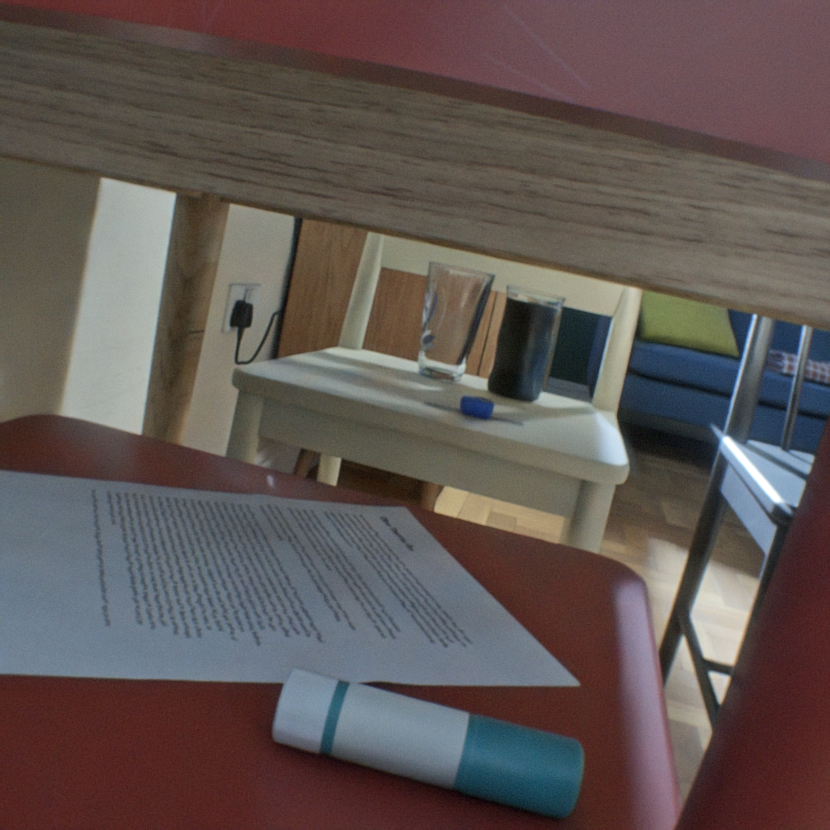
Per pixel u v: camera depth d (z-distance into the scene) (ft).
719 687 4.883
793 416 3.886
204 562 1.379
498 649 1.283
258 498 1.736
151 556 1.357
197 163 1.261
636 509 8.594
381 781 0.911
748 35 0.388
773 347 12.750
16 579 1.183
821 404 10.643
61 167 2.572
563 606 1.508
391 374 3.733
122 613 1.154
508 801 0.884
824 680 0.467
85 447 1.843
